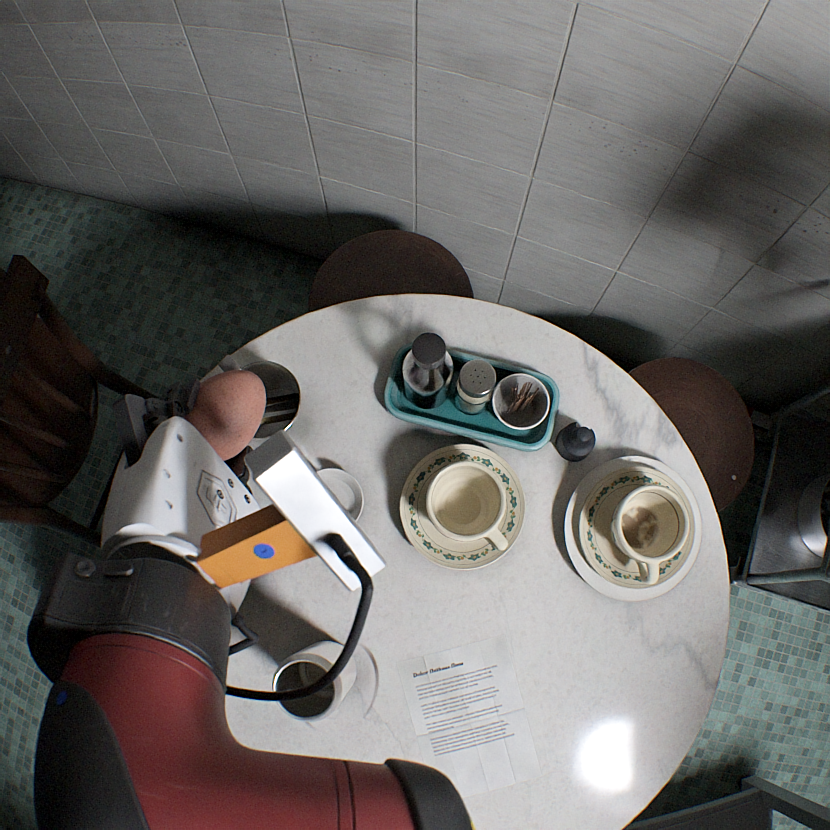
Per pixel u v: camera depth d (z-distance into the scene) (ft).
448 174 3.732
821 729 4.631
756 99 2.306
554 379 2.712
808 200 2.730
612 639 2.478
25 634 4.716
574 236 3.896
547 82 2.739
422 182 3.903
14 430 3.635
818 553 4.376
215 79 3.432
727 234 3.278
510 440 2.584
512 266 4.524
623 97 2.650
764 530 4.478
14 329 2.423
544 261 4.307
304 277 5.455
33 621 0.924
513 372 2.650
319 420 2.656
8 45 3.316
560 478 2.620
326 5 2.642
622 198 3.366
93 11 2.911
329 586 2.510
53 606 0.938
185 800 0.726
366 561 1.162
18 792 4.357
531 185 3.561
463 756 2.366
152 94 3.725
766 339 4.115
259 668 2.430
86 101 3.958
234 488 1.423
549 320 5.123
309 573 2.519
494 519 2.385
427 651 2.460
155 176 4.887
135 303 5.388
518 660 2.457
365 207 4.420
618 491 2.544
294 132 3.784
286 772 0.822
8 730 4.498
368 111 3.382
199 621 1.021
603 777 2.347
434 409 2.668
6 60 3.509
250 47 3.076
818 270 3.190
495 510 2.432
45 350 3.749
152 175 4.883
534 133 3.124
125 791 0.696
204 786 0.754
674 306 4.216
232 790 0.762
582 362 2.731
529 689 2.431
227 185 4.709
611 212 3.526
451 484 2.521
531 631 2.483
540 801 2.324
